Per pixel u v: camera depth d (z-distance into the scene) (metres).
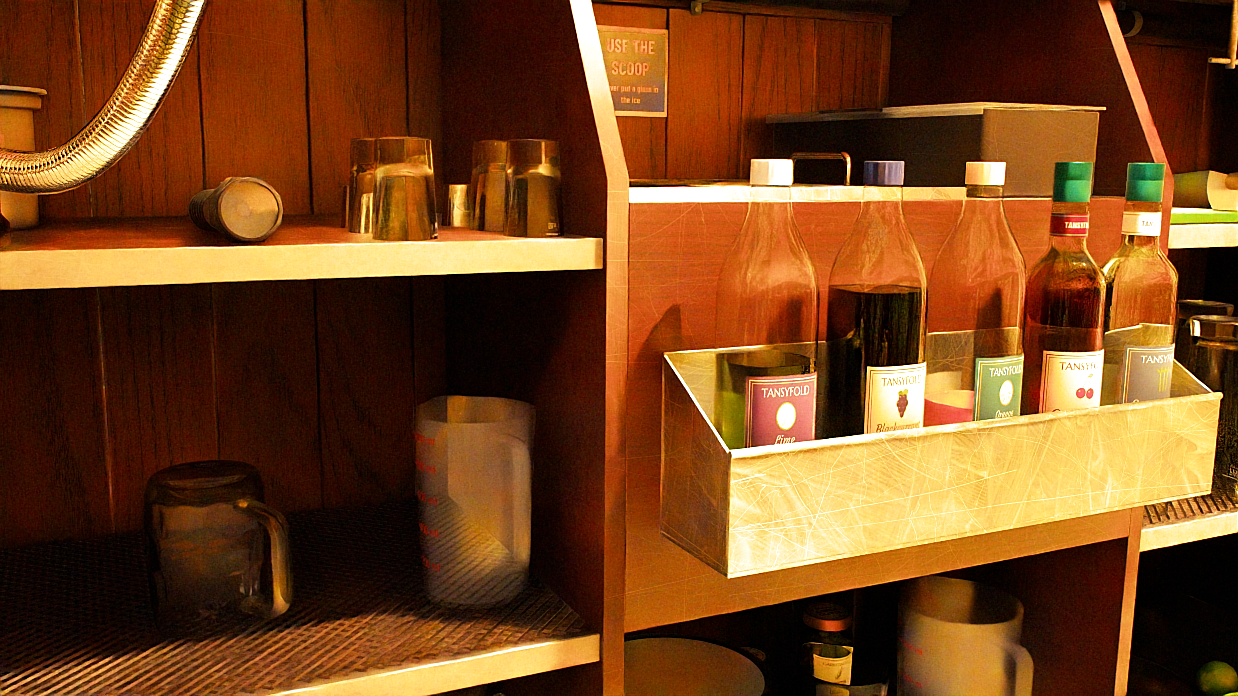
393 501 1.239
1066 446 0.940
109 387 1.102
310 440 1.197
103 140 0.538
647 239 0.859
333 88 1.150
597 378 0.876
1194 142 1.717
